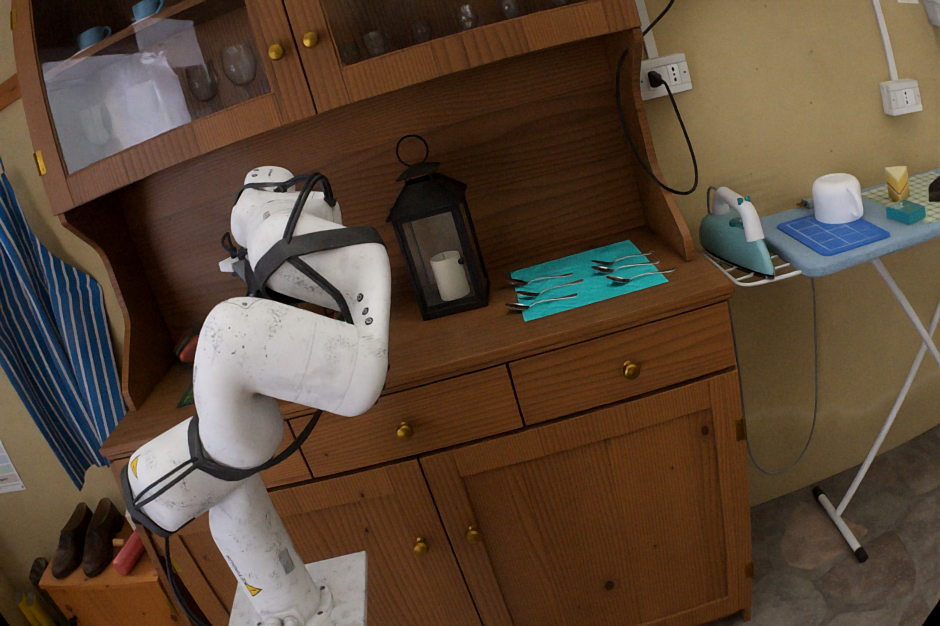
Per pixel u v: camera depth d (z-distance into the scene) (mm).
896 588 1322
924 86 1466
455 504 1290
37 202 1512
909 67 1451
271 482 1266
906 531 1491
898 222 1260
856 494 1728
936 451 1709
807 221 1410
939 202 1282
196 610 1473
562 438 1249
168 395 1407
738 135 1515
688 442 1271
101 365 1596
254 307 601
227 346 577
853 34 1429
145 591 1506
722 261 1389
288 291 684
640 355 1199
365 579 968
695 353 1202
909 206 1254
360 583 957
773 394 1740
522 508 1307
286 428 1228
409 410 1221
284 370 599
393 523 1311
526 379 1207
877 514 1612
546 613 1405
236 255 1034
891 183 1351
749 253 1291
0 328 1454
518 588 1377
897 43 1430
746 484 1302
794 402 1752
